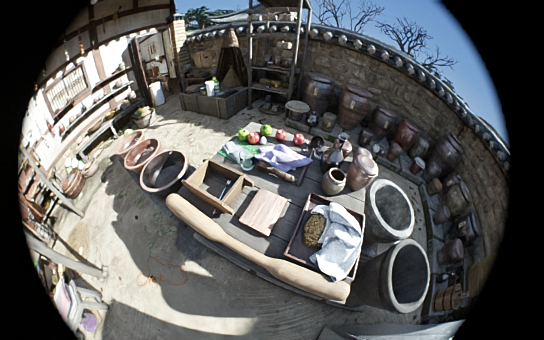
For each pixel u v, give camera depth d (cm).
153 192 77.0
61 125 74.4
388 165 168.9
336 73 192.2
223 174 73.0
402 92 146.7
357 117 179.0
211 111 228.7
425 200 125.4
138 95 238.9
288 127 217.8
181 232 109.6
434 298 39.6
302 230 57.3
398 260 49.4
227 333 61.2
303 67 203.6
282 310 75.5
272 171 73.9
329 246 47.7
